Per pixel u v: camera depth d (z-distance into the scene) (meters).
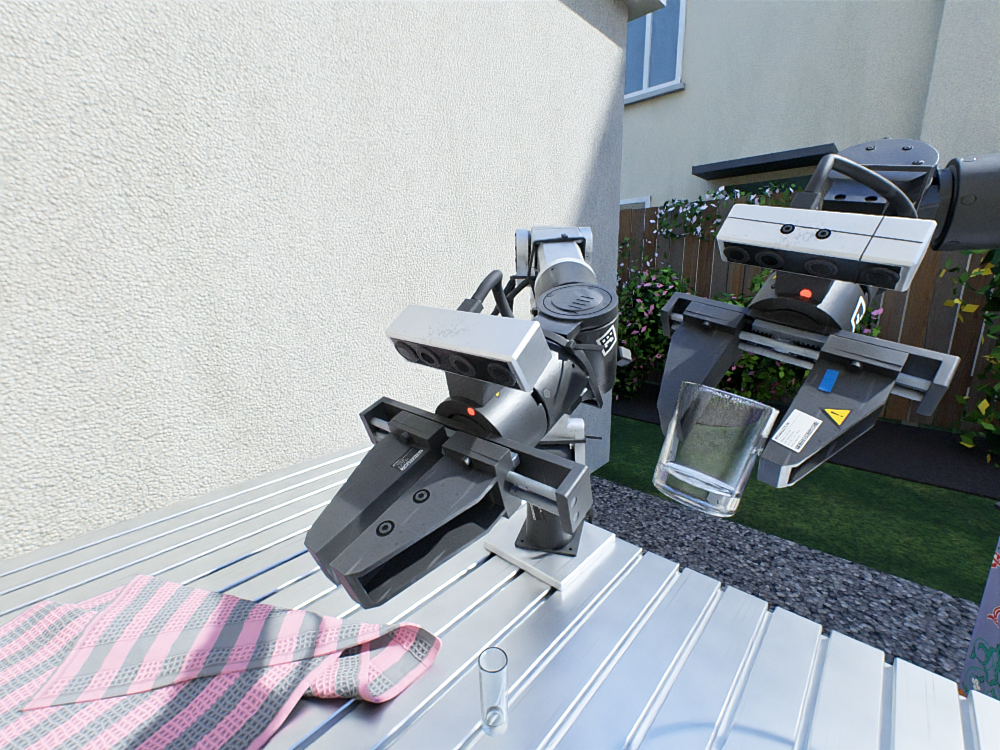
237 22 1.005
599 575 0.582
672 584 0.580
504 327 0.202
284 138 1.113
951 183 0.270
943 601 1.589
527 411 0.240
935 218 0.276
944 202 0.271
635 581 0.570
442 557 0.197
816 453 0.230
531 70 1.756
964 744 0.371
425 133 1.425
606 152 2.260
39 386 0.850
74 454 0.901
